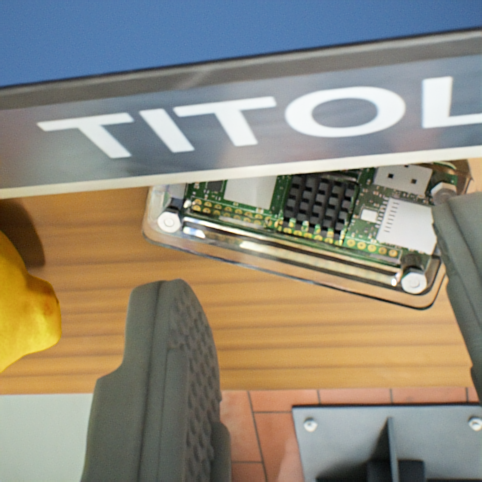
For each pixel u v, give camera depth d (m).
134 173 0.095
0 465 0.676
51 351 0.219
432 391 1.285
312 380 0.207
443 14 0.059
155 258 0.199
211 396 0.152
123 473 0.118
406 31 0.062
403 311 0.192
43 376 0.224
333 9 0.059
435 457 1.327
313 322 0.199
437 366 0.197
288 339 0.202
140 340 0.142
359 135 0.084
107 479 0.118
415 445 1.324
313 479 1.400
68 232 0.201
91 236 0.200
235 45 0.064
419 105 0.076
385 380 0.202
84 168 0.093
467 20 0.060
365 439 1.339
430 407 1.285
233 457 1.430
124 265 0.202
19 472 0.707
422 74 0.070
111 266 0.203
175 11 0.059
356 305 0.194
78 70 0.068
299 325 0.200
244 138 0.084
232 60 0.066
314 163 0.093
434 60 0.067
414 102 0.075
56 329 0.187
